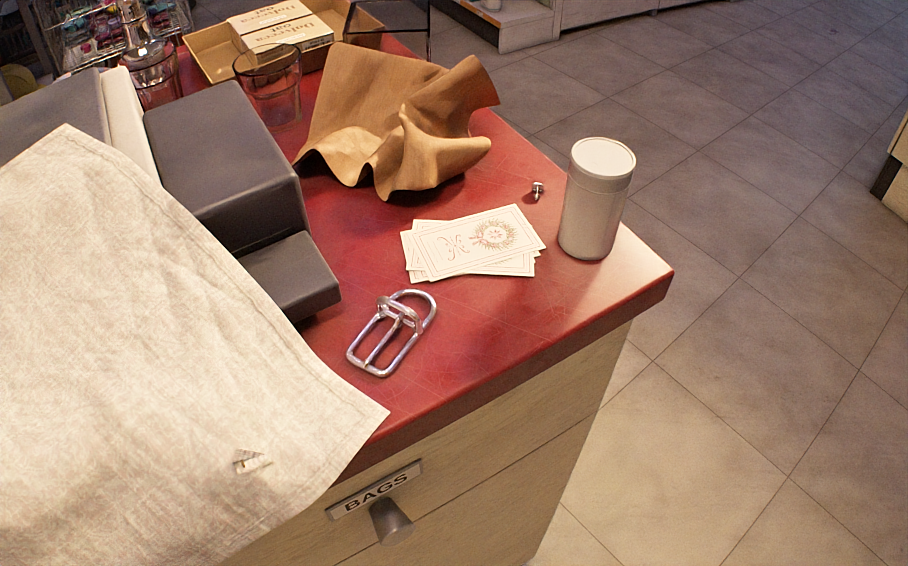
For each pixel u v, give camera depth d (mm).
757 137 2133
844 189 1940
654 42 2646
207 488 281
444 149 436
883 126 2271
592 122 2149
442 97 458
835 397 1365
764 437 1300
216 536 292
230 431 289
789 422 1323
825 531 1134
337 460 313
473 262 407
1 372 277
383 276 402
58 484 245
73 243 316
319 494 307
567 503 1210
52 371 284
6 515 226
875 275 1653
